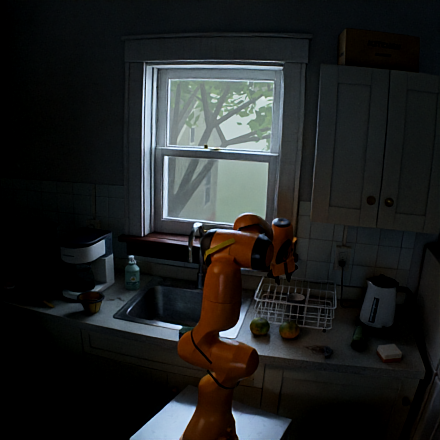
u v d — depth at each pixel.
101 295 1.784
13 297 1.829
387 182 1.456
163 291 2.074
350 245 1.911
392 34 1.410
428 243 1.817
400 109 1.380
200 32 1.816
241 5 1.768
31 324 1.800
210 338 1.182
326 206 1.536
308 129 1.839
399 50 1.422
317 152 1.496
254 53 1.791
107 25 1.945
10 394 1.993
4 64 2.148
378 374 1.401
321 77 1.425
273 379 1.546
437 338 1.408
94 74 2.027
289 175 1.893
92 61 2.012
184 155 2.124
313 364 1.455
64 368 1.816
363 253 1.904
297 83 1.782
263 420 1.367
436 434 1.350
